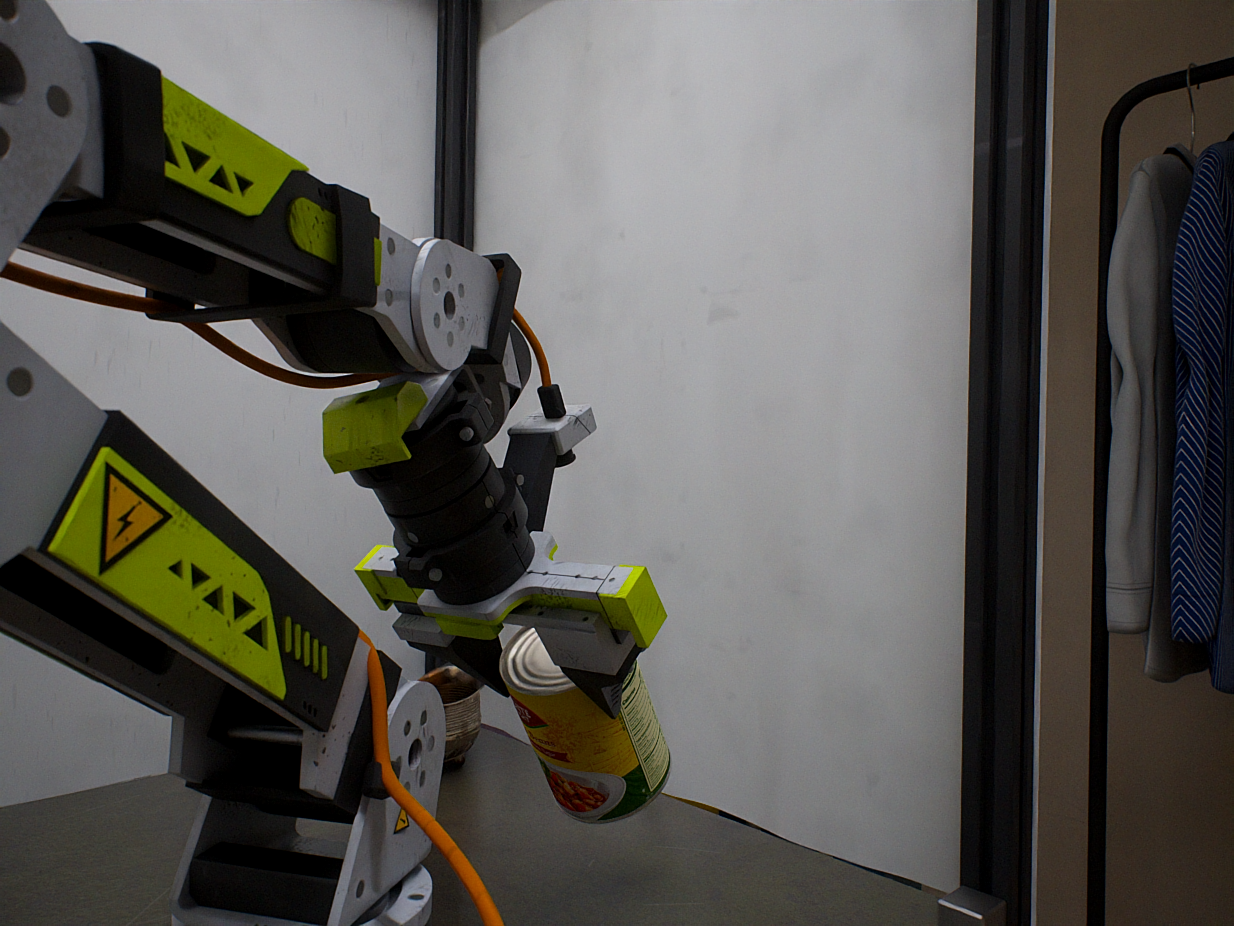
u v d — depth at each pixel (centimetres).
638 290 79.5
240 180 26.0
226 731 34.1
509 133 92.4
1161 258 122.3
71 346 73.0
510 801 73.0
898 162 61.8
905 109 61.5
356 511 90.3
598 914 55.0
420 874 37.7
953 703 58.6
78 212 21.8
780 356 68.2
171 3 78.3
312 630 30.0
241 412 82.7
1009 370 52.5
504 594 45.1
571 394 85.2
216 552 25.3
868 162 63.2
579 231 84.6
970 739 53.8
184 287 32.3
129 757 76.5
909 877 60.7
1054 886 173.9
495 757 83.8
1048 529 175.5
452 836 66.0
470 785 76.5
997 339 53.7
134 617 23.5
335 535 88.7
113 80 21.4
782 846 65.4
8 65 19.3
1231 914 153.6
